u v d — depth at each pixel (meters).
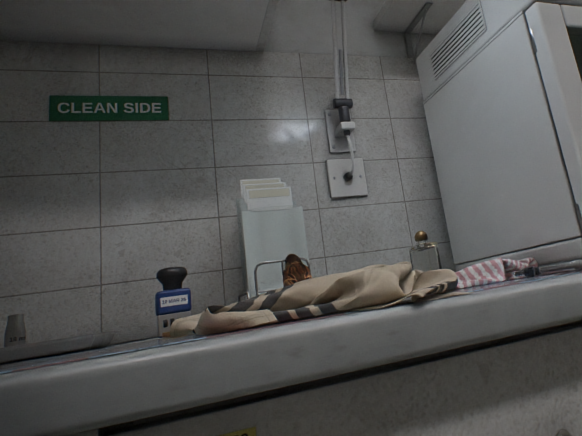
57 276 0.809
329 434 0.344
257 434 0.328
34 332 0.776
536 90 0.755
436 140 1.048
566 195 0.706
